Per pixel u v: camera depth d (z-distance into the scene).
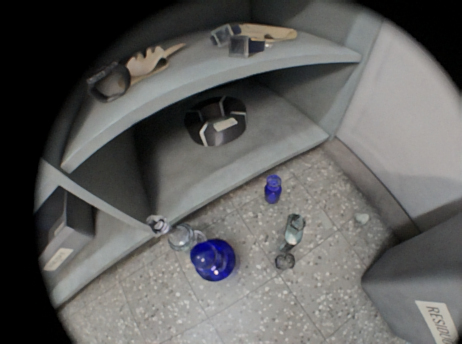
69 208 0.291
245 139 0.529
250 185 0.576
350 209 0.548
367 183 0.530
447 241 0.209
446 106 0.191
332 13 0.231
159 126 0.569
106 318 0.379
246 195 0.561
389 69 0.253
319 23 0.280
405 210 0.440
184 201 0.440
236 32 0.219
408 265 0.280
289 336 0.399
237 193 0.564
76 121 0.171
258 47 0.197
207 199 0.447
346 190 0.577
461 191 0.245
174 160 0.496
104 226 0.405
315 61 0.245
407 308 0.273
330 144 0.588
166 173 0.476
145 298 0.423
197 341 0.386
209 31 0.341
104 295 0.409
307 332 0.403
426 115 0.247
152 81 0.190
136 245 0.399
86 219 0.372
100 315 0.379
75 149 0.139
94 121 0.160
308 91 0.499
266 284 0.455
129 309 0.403
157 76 0.197
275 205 0.549
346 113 0.451
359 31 0.225
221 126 0.467
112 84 0.214
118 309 0.398
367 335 0.390
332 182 0.588
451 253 0.175
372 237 0.510
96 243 0.383
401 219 0.462
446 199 0.294
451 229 0.222
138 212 0.343
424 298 0.213
